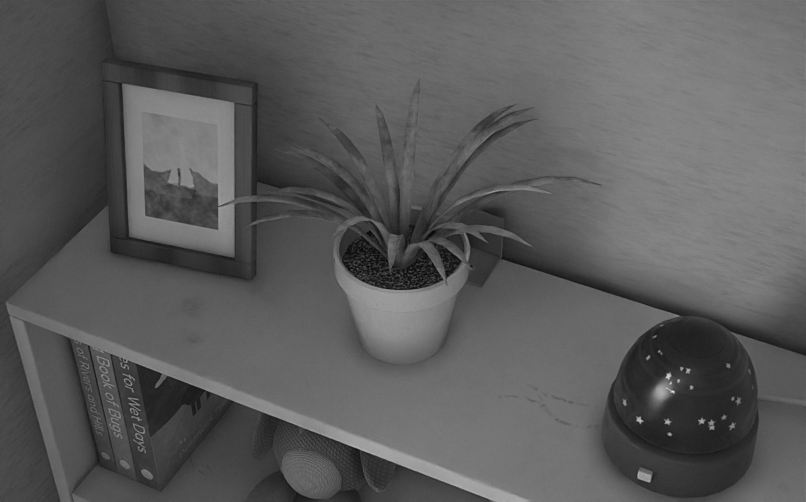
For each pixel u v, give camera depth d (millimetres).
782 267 1198
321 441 1381
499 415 1171
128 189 1298
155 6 1358
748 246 1201
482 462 1132
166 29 1371
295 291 1292
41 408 1377
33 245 1400
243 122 1220
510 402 1183
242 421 1542
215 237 1295
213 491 1466
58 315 1269
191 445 1499
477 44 1203
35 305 1279
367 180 1168
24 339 1309
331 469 1387
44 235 1413
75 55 1369
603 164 1220
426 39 1226
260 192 1407
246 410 1555
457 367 1215
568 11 1138
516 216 1307
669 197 1208
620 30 1126
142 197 1298
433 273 1178
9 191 1337
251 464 1494
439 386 1197
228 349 1234
